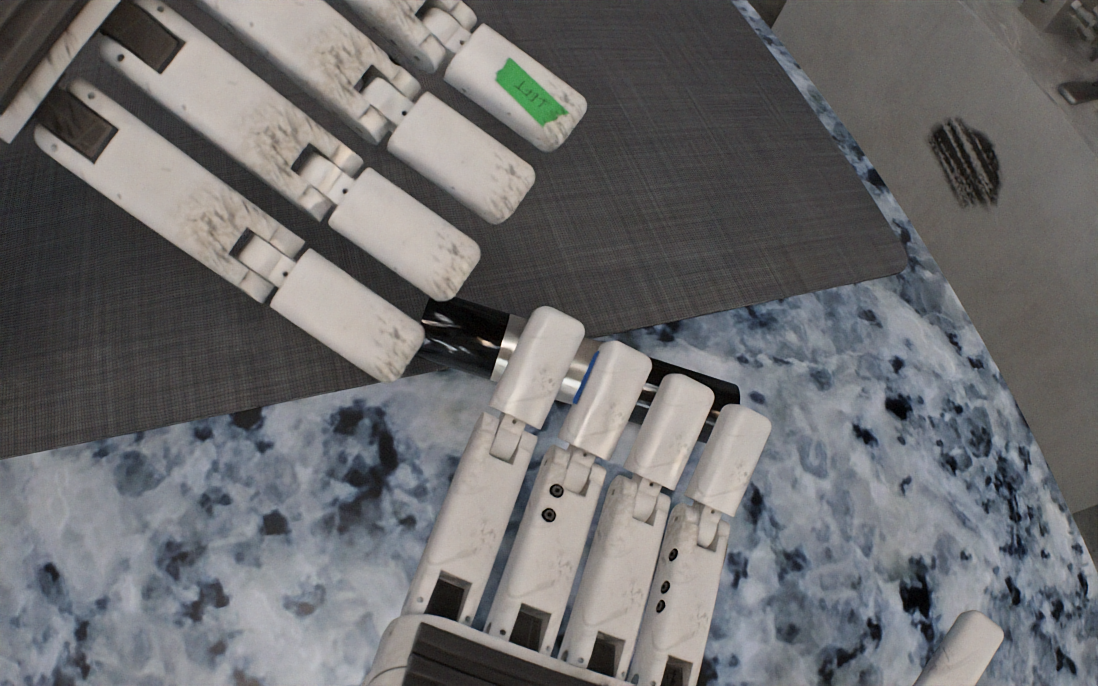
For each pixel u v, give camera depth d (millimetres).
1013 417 332
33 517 205
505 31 388
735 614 249
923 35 744
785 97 418
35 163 274
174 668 195
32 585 194
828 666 244
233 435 241
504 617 140
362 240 125
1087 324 643
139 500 220
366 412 258
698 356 304
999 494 304
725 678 235
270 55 114
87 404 229
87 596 198
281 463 240
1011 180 694
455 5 128
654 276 318
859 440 301
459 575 140
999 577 280
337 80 118
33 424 219
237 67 109
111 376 237
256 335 260
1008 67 650
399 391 265
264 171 116
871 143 882
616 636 147
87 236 263
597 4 424
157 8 99
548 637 141
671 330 308
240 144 112
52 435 220
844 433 301
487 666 119
